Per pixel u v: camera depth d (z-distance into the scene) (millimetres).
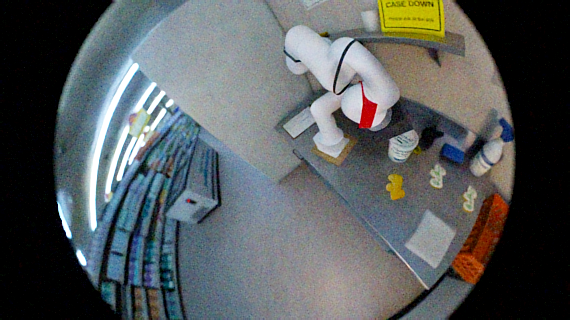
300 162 1782
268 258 1236
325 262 959
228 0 455
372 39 240
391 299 444
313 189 1497
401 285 479
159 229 2080
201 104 836
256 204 1802
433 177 294
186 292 1282
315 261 1007
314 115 460
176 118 6330
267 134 1284
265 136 1286
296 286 914
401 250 252
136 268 931
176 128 5718
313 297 777
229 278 1243
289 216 1446
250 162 1382
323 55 199
